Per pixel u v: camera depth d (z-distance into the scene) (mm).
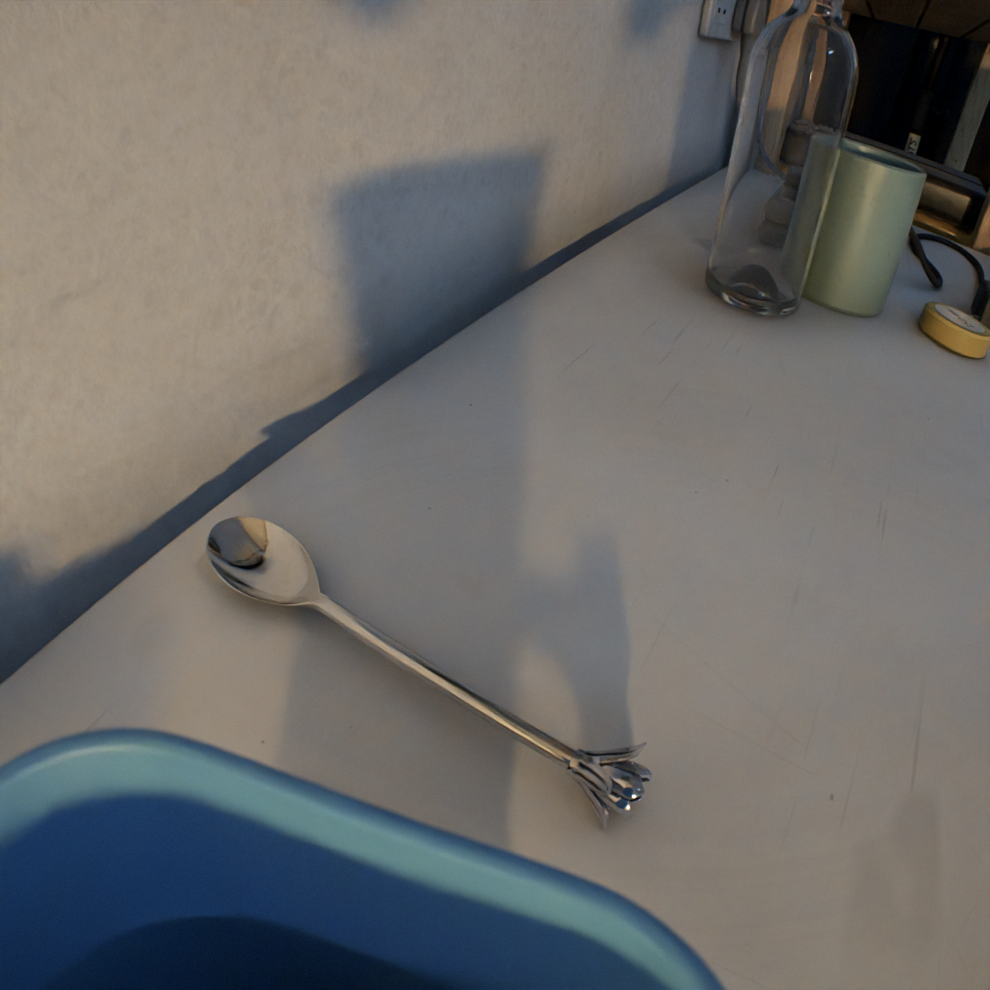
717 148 697
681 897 133
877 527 234
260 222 205
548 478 238
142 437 196
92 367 169
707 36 501
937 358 362
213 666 167
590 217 450
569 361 302
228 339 214
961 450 284
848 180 343
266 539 196
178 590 185
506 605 193
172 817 52
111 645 167
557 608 194
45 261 143
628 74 411
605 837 144
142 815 51
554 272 380
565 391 282
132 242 165
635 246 431
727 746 163
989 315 410
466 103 274
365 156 235
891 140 1387
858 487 252
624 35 381
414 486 229
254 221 202
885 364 343
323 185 223
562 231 419
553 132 355
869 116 1378
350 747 155
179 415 207
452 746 158
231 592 187
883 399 311
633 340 324
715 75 590
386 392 270
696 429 270
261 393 239
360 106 220
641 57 418
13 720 144
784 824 147
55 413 163
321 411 276
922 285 469
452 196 297
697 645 188
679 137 560
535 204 372
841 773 158
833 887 134
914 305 428
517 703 169
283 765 149
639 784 139
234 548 192
